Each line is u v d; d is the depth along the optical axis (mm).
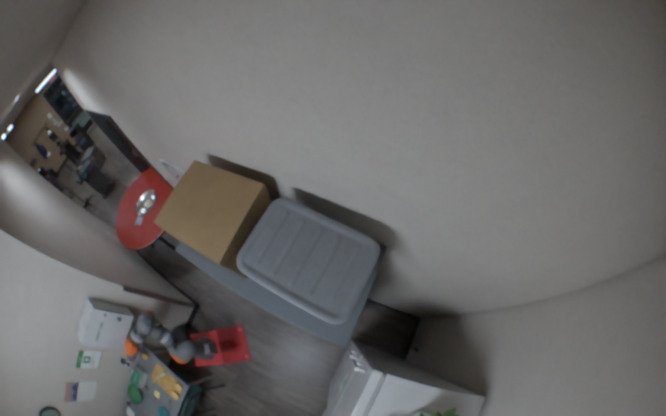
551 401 375
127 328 1238
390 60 302
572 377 350
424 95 331
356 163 575
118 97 770
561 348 478
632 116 106
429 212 614
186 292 2548
